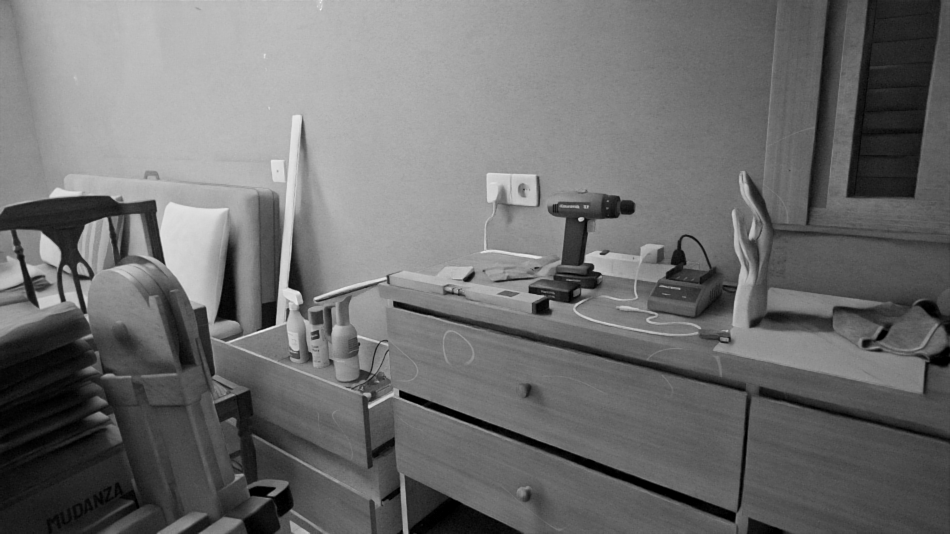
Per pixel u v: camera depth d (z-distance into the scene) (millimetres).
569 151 1463
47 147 3843
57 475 628
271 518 584
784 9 1107
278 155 2244
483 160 1636
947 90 997
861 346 866
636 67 1317
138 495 670
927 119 1020
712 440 905
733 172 1232
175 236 2144
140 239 2643
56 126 3665
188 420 576
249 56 2236
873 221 1092
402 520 1480
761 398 848
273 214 2155
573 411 1059
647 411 965
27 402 632
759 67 1164
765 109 1172
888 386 755
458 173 1702
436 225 1797
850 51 1064
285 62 2105
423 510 1514
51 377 632
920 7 1114
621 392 989
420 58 1707
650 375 949
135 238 2671
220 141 2487
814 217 1152
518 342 1107
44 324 628
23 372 620
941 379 773
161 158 2858
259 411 1703
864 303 1074
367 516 1461
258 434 1821
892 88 1165
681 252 1238
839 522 813
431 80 1697
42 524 618
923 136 1053
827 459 806
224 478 592
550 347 1063
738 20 1171
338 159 2026
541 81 1474
